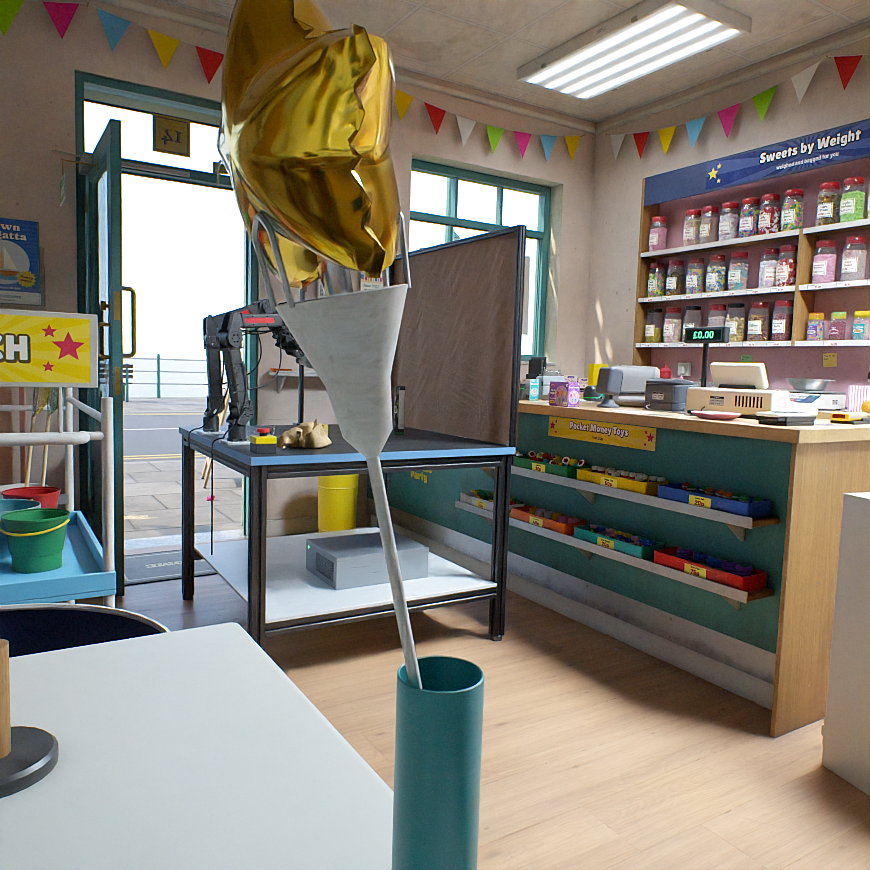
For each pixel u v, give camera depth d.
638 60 4.195
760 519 2.212
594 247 5.524
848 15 3.747
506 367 2.831
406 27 4.037
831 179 3.958
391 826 0.497
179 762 0.567
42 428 3.708
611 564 2.860
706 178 4.455
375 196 0.301
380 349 0.333
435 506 3.988
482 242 2.952
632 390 2.993
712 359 4.632
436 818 0.376
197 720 0.634
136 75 3.788
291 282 0.364
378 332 0.328
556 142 5.295
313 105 0.275
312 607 2.455
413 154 4.747
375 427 0.344
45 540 1.628
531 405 3.035
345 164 0.294
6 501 1.845
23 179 3.565
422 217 4.921
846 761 1.923
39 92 3.567
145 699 0.670
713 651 2.459
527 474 3.074
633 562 2.575
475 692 0.379
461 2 3.740
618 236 5.312
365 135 0.292
